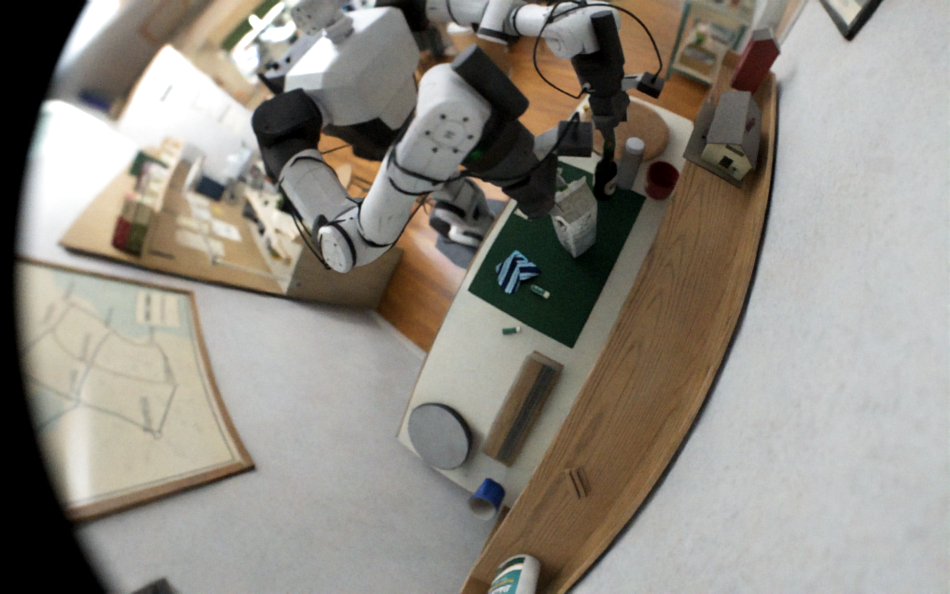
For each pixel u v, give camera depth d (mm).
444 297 1535
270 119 164
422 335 1494
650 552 193
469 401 609
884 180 117
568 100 1806
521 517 307
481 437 590
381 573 202
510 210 699
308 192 240
